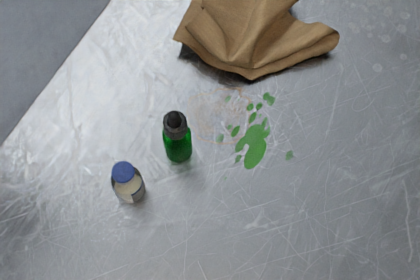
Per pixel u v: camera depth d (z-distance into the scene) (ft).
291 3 2.284
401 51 2.334
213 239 2.076
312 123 2.227
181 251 2.060
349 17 2.385
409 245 2.074
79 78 2.283
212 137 2.205
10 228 2.083
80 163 2.167
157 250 2.061
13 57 5.486
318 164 2.172
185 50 2.328
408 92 2.274
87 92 2.264
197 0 2.337
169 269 2.039
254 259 2.053
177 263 2.046
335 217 2.106
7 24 5.605
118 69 2.298
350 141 2.204
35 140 2.196
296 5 2.402
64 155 2.177
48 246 2.063
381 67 2.310
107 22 2.368
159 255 2.055
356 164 2.174
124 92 2.265
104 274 2.032
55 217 2.098
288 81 2.286
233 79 2.287
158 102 2.252
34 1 5.693
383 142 2.204
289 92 2.270
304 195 2.132
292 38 2.251
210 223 2.095
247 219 2.101
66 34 5.573
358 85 2.283
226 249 2.064
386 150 2.193
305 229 2.090
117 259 2.049
